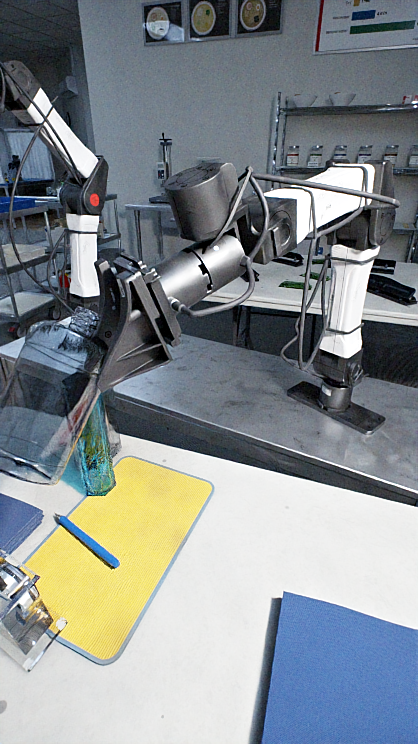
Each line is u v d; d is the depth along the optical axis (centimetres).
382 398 86.7
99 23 347.9
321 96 317.1
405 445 73.0
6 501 59.6
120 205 420.3
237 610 47.8
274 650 43.8
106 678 41.7
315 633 43.1
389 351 274.6
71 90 806.0
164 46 338.9
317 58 307.0
